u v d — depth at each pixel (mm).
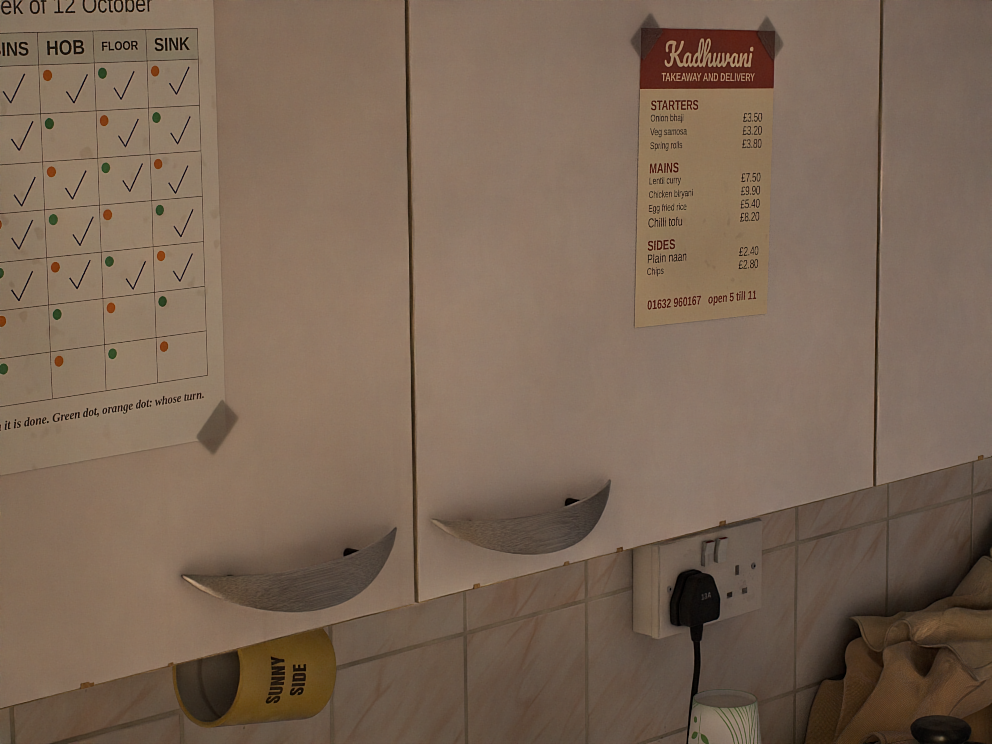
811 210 1821
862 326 1882
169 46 1381
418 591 1571
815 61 1805
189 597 1436
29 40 1314
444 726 2049
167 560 1421
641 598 2196
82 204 1350
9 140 1312
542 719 2136
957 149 1947
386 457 1537
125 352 1382
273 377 1464
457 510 1588
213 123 1410
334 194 1483
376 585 1543
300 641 1760
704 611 2189
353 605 1531
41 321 1339
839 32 1821
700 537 2211
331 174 1479
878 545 2469
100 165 1356
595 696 2183
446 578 1587
